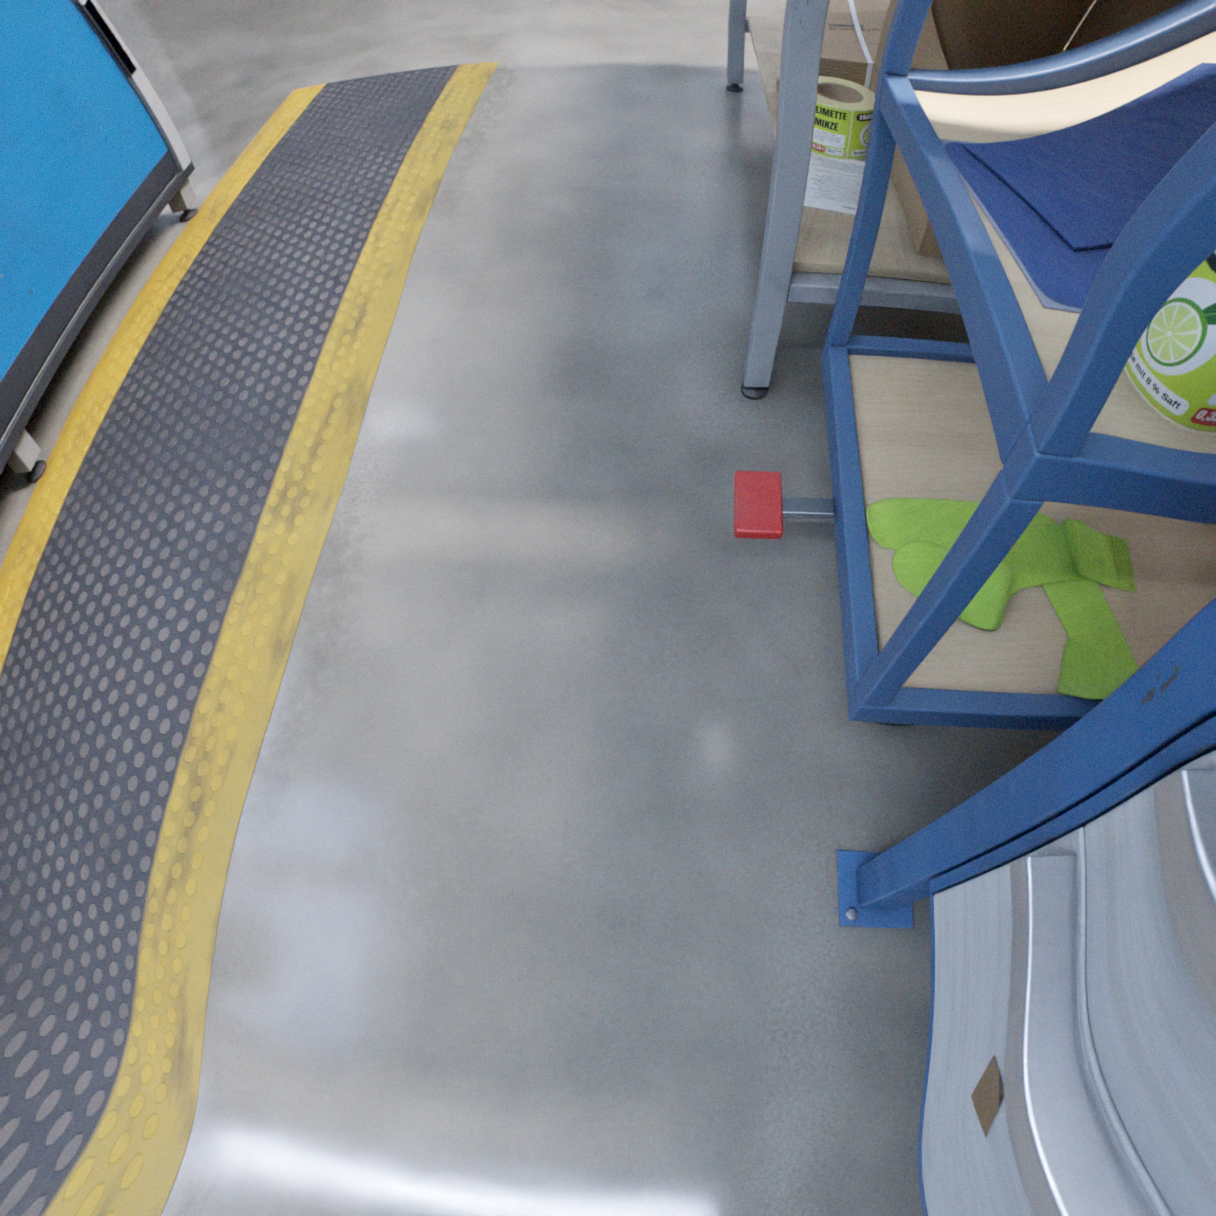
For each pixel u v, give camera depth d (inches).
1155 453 14.94
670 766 36.06
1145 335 15.63
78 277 47.51
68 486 46.96
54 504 46.34
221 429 47.98
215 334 52.62
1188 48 23.24
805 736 36.38
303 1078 30.24
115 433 48.80
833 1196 26.57
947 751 35.60
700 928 32.62
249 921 33.71
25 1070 30.29
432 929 33.23
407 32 80.52
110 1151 28.65
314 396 48.77
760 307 40.48
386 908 33.76
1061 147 21.47
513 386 48.37
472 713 37.94
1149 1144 11.53
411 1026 31.34
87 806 36.41
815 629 39.03
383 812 35.84
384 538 43.35
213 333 52.70
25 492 47.50
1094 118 22.04
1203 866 8.78
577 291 52.28
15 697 39.66
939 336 48.52
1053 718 27.72
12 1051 30.69
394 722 37.97
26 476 47.88
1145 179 20.18
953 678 29.04
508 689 38.44
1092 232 19.21
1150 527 31.75
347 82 73.27
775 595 40.11
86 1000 31.50
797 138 31.33
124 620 41.56
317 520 44.03
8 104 43.08
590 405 47.23
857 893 32.53
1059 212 19.69
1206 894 8.69
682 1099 29.38
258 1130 28.89
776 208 34.99
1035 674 28.88
